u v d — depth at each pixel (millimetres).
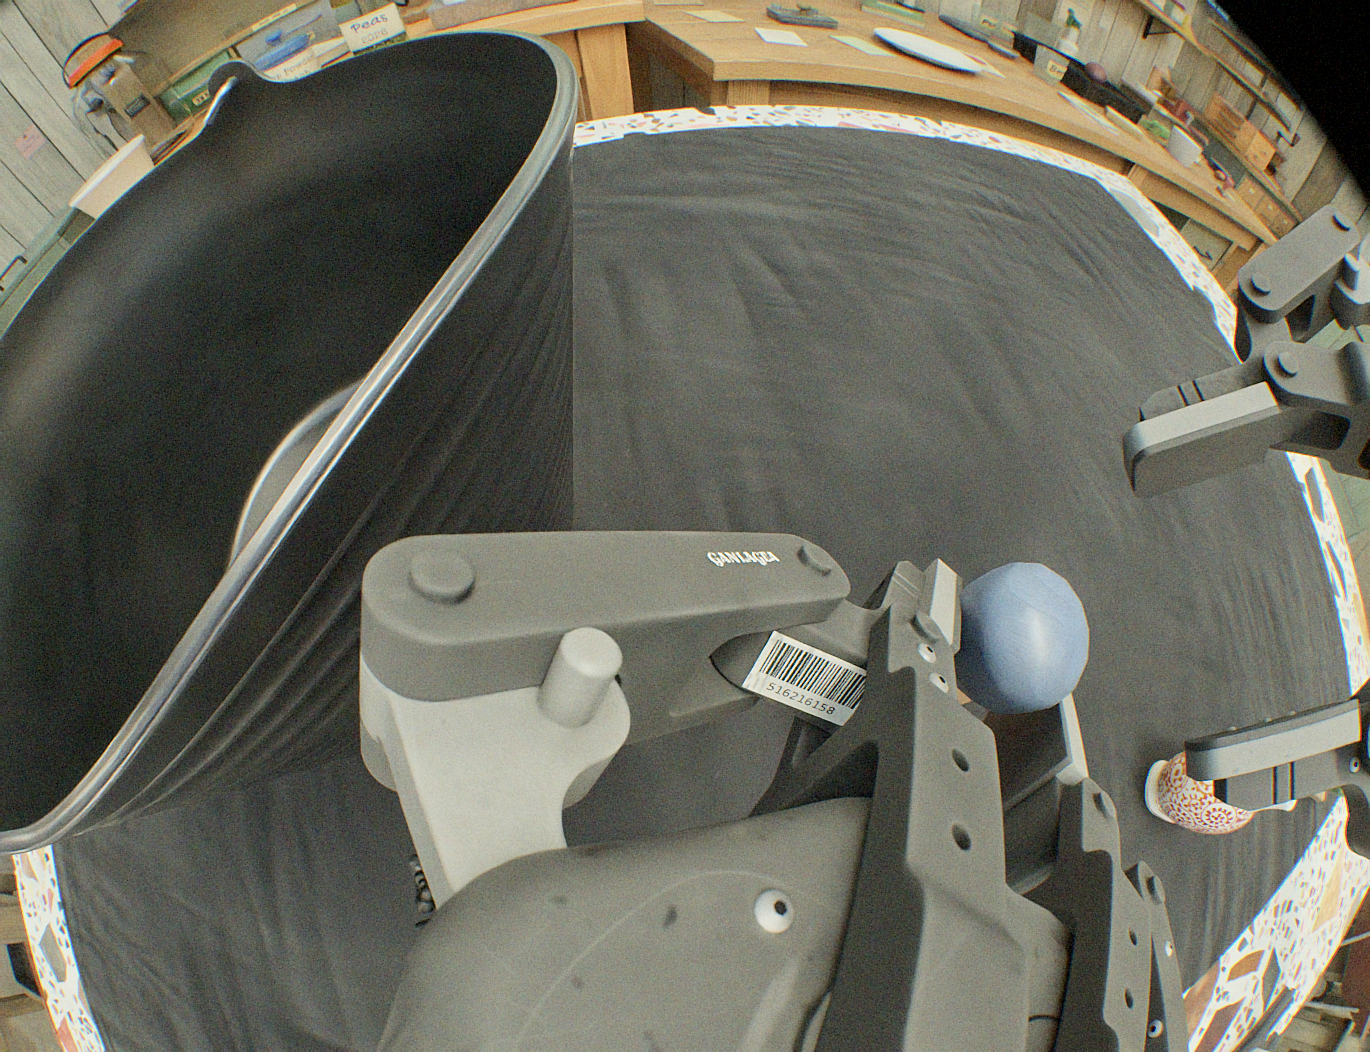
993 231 327
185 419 259
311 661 90
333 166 185
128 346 200
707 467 299
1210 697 221
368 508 76
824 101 442
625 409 314
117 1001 262
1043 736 74
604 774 269
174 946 270
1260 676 211
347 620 92
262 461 328
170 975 265
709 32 401
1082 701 241
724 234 344
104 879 288
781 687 71
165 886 281
